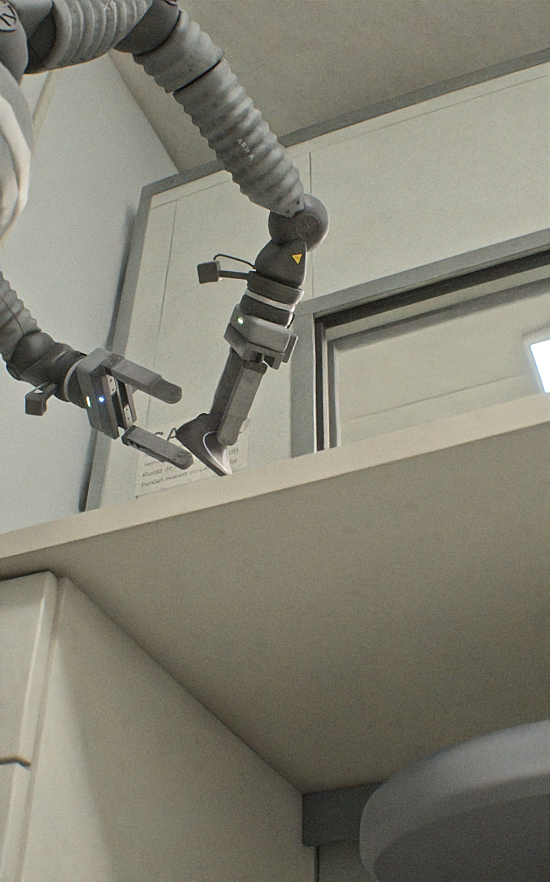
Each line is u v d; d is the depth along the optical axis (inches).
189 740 37.26
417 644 35.29
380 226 74.82
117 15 36.62
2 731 28.49
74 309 78.74
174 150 107.00
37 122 78.76
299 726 40.56
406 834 27.07
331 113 103.17
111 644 33.88
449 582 32.23
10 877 25.70
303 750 42.41
